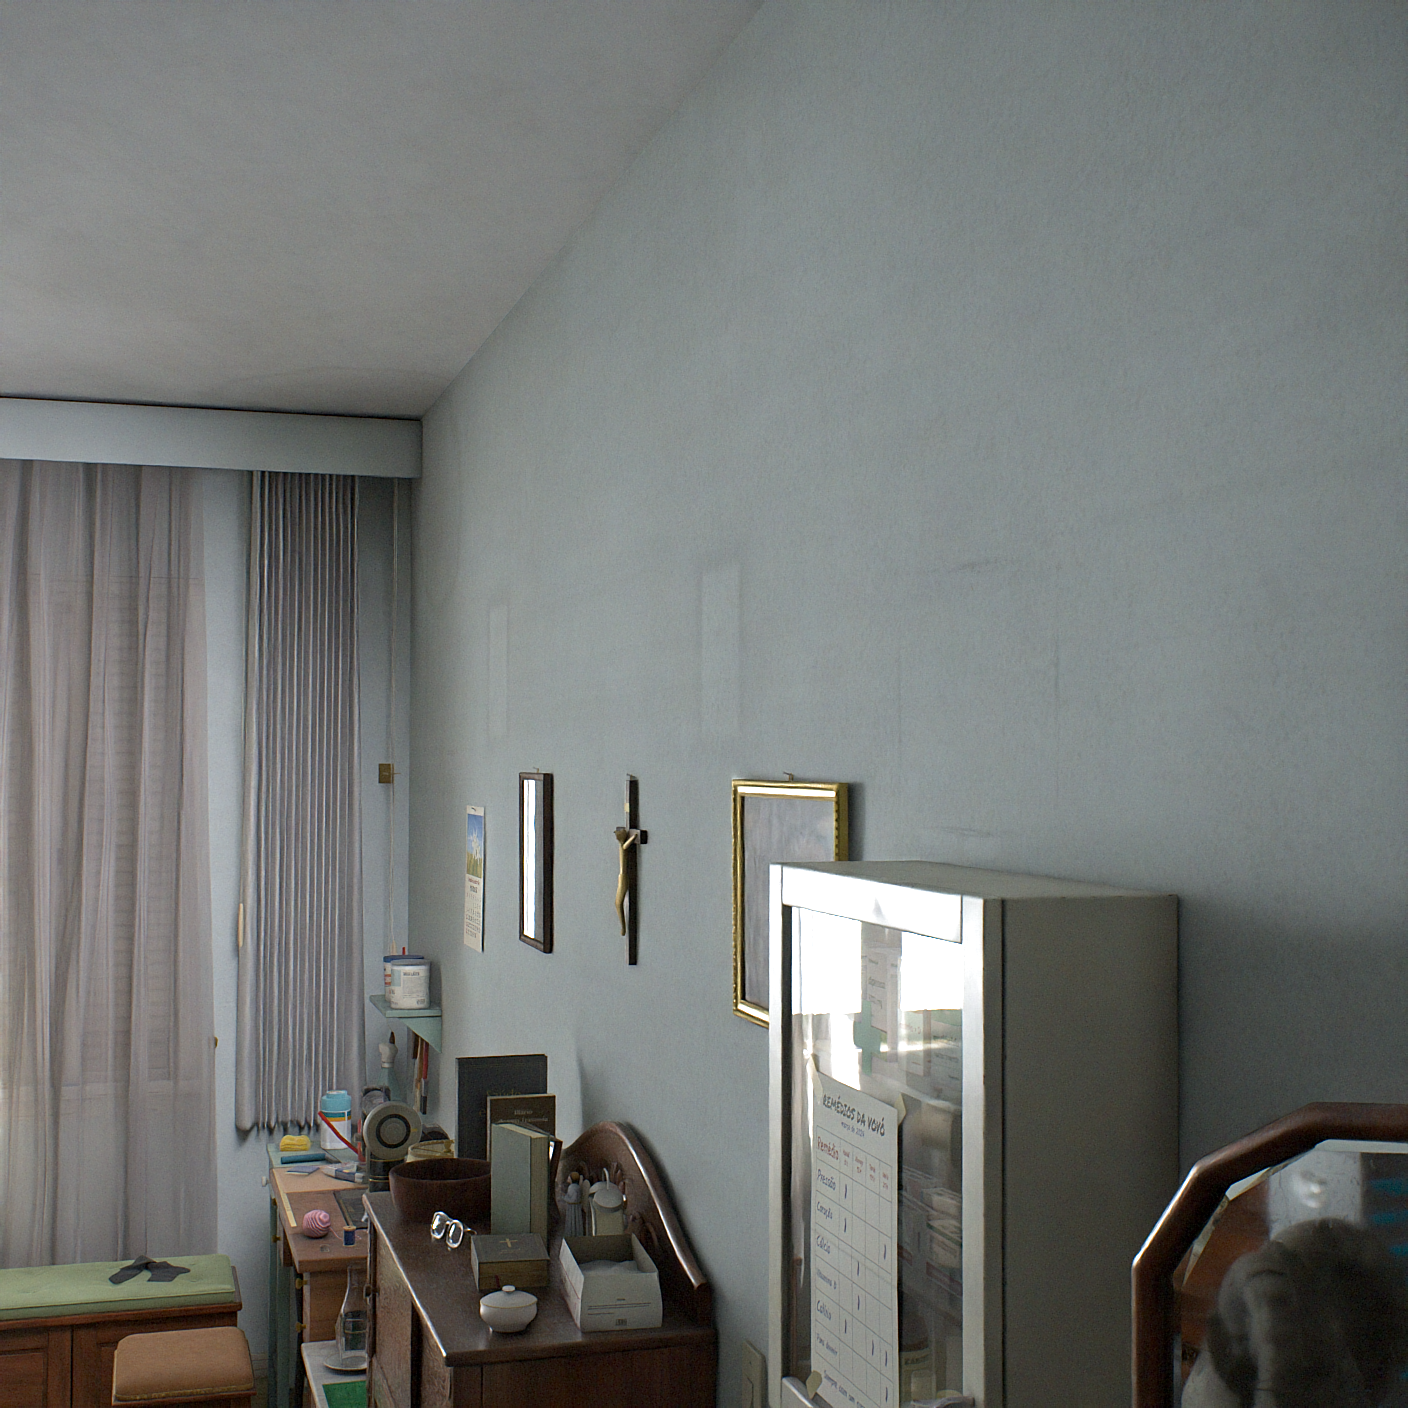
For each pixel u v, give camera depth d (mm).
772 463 2402
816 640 2237
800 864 1842
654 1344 2538
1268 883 1336
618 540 3176
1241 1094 1365
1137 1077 1431
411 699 5590
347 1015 5487
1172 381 1468
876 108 2073
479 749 4457
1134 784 1517
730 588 2567
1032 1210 1402
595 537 3338
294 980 5455
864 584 2090
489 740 4330
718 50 2623
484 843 4377
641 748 3014
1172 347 1469
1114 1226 1422
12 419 5095
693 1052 2712
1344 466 1257
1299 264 1308
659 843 2902
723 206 2619
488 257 3708
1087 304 1603
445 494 5006
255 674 5354
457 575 4799
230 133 2978
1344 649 1254
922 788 1929
